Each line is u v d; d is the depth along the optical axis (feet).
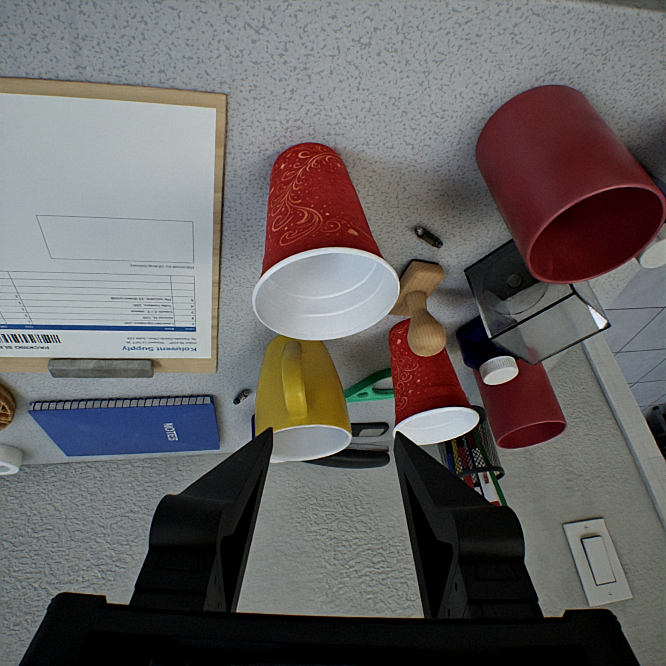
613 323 7.772
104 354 1.533
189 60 0.829
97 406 1.780
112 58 0.806
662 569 2.239
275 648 0.366
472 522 0.444
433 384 1.414
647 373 9.700
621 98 0.985
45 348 1.468
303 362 1.462
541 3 0.809
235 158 1.011
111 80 0.838
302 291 0.996
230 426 2.130
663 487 2.452
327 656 0.370
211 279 1.301
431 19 0.817
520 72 0.917
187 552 0.432
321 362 1.490
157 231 1.136
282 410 1.367
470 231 1.281
